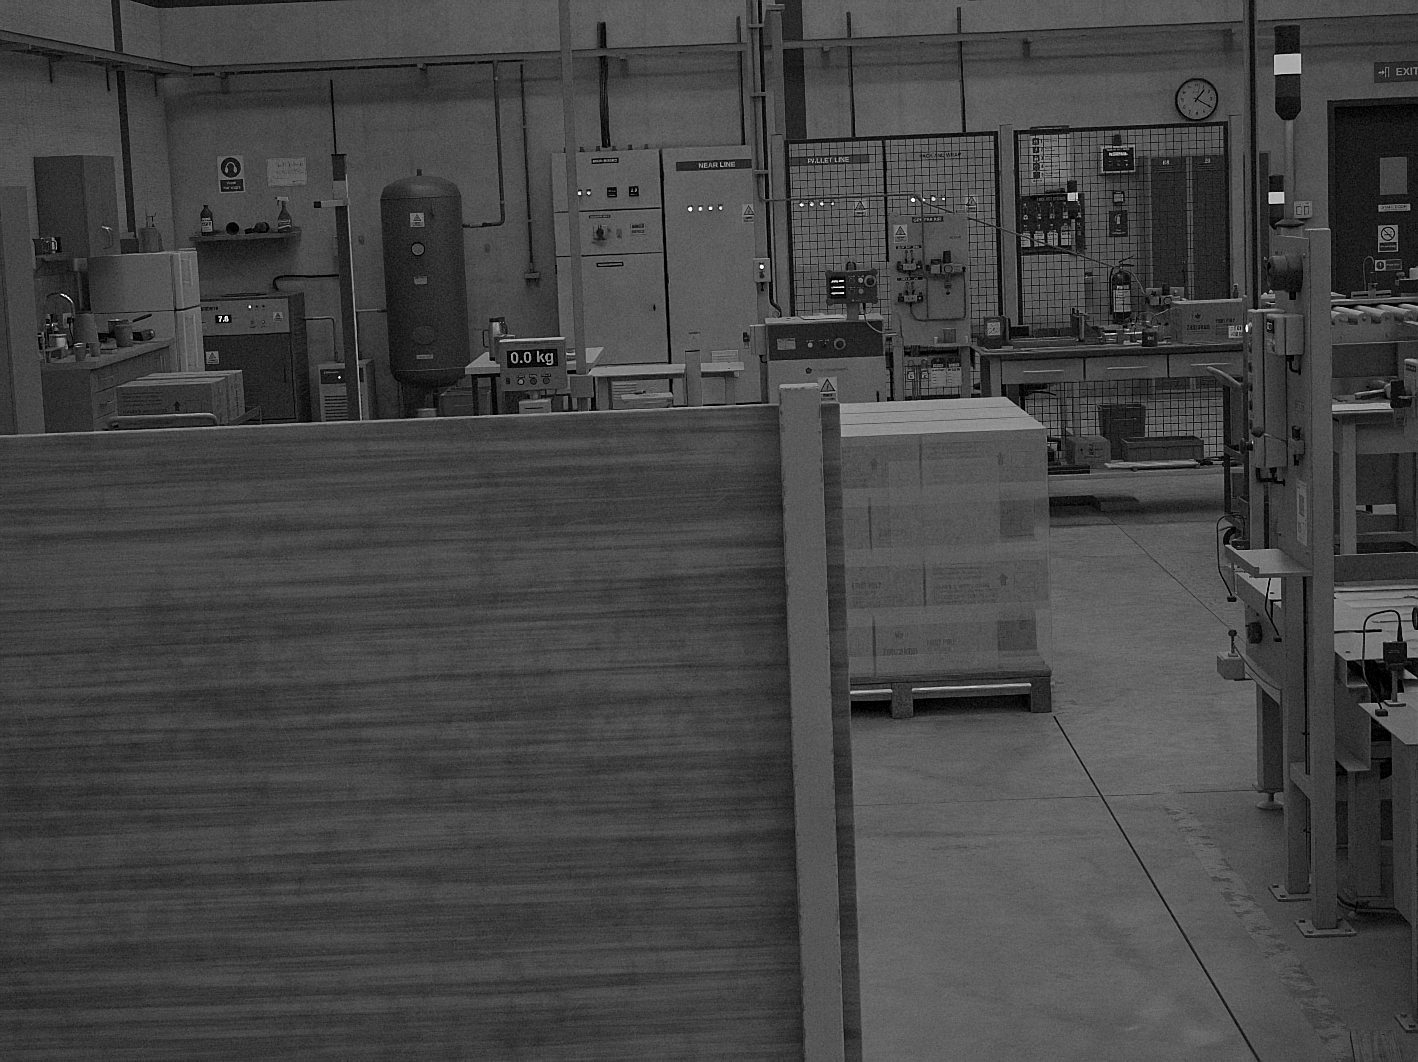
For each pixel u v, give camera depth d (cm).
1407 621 674.8
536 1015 262.3
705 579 256.1
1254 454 618.1
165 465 255.0
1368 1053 520.7
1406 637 655.2
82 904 261.1
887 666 860.8
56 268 1615.3
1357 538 1029.2
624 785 259.0
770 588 256.2
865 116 1945.5
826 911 256.5
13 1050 263.3
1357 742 606.9
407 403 1977.9
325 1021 262.6
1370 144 1957.5
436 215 1896.2
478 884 260.5
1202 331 1313.3
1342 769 706.7
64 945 261.7
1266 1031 542.2
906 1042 544.8
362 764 258.9
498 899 260.7
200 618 257.1
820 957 257.1
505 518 255.4
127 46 1832.4
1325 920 607.7
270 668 257.7
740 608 256.5
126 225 1807.3
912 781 773.9
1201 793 744.8
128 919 261.3
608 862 260.1
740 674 257.4
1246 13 1049.9
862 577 856.6
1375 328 1018.5
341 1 1937.3
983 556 855.8
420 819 259.7
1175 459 1342.4
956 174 1907.3
